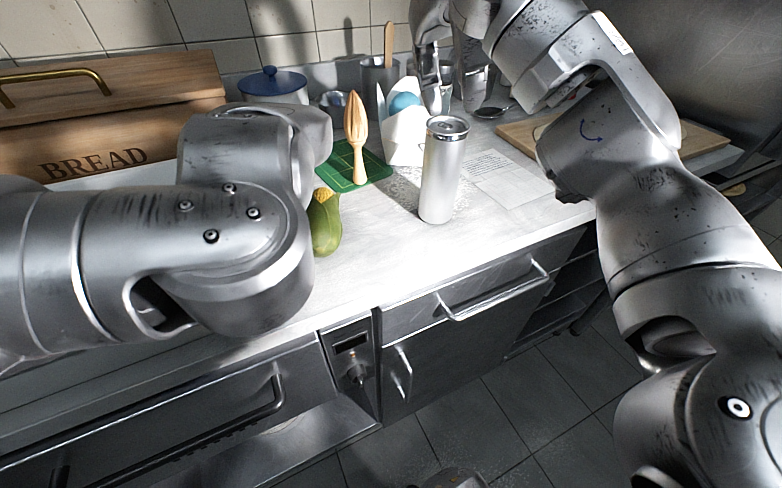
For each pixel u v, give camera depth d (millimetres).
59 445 352
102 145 460
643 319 144
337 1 757
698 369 116
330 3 754
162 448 452
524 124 731
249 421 413
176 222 99
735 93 702
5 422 301
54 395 319
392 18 836
